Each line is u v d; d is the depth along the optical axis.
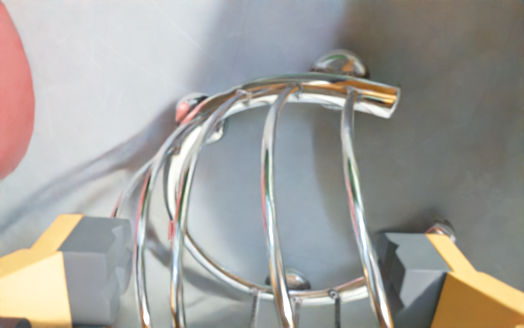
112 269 0.083
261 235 0.196
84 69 0.173
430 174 0.166
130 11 0.158
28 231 0.226
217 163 0.182
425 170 0.166
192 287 0.221
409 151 0.163
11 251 0.237
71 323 0.084
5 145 0.173
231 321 0.228
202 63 0.162
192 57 0.162
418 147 0.162
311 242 0.193
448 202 0.170
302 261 0.199
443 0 0.136
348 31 0.147
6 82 0.163
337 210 0.182
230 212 0.194
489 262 0.180
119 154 0.190
